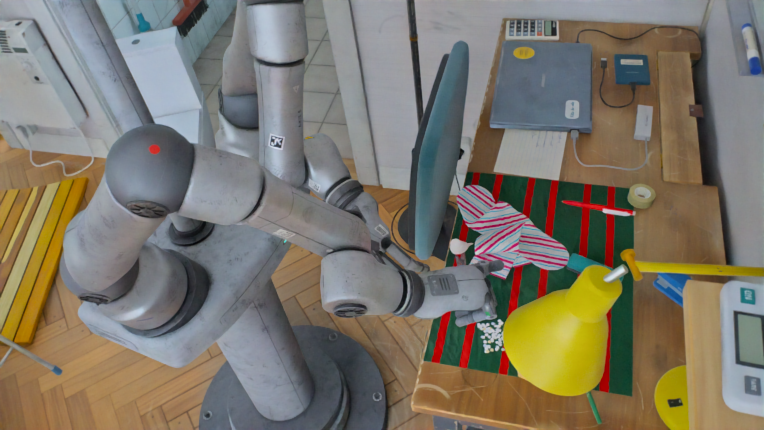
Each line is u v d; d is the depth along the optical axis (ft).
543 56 5.100
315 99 9.144
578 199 4.139
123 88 3.120
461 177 7.378
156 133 2.088
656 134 4.463
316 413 5.462
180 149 2.104
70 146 8.827
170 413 6.121
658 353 3.365
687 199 4.041
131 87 3.157
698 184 4.123
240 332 4.369
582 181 4.245
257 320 4.369
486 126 4.717
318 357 5.825
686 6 5.230
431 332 3.604
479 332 3.568
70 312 7.080
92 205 2.402
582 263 3.709
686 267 2.211
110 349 6.691
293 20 2.758
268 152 3.073
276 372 4.881
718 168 4.369
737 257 3.709
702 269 2.224
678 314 3.505
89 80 7.747
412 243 4.313
